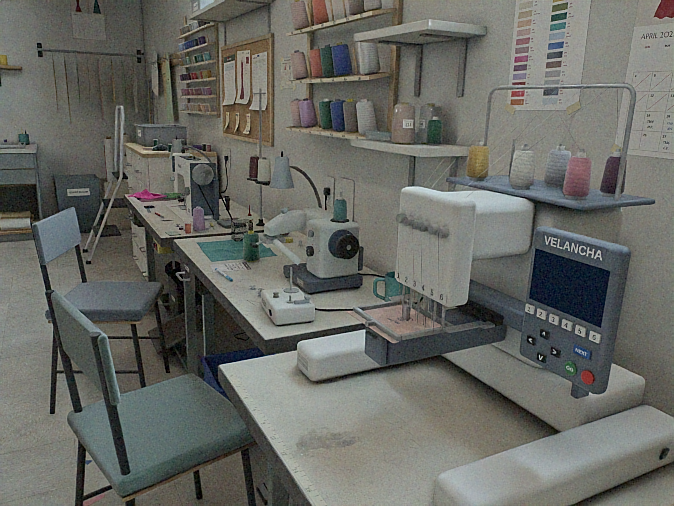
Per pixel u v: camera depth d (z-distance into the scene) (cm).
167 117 476.7
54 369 230.3
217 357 238.0
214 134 369.9
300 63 218.2
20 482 194.2
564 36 118.0
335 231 166.1
